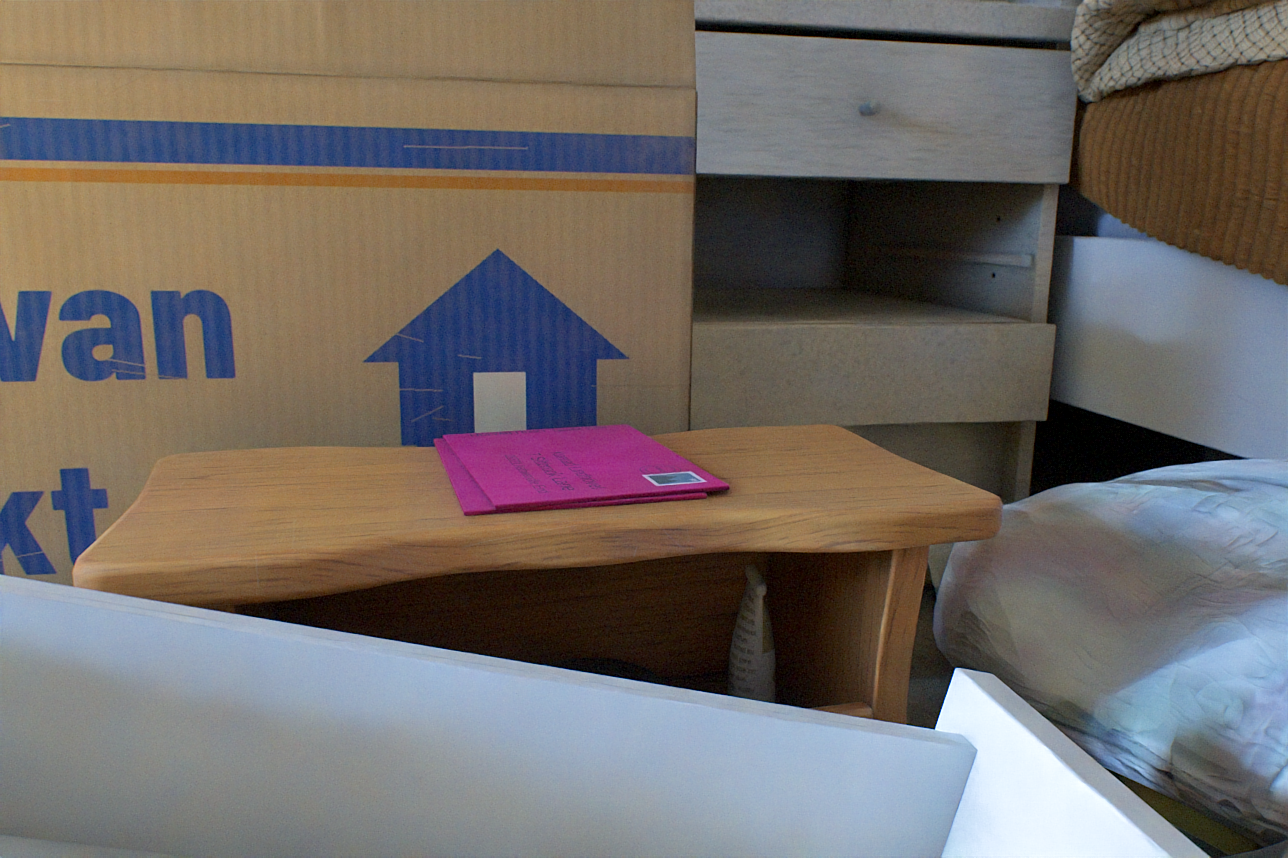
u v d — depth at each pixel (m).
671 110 0.547
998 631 0.593
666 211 0.558
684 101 0.547
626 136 0.545
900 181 1.389
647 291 0.565
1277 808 0.406
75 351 0.515
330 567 0.355
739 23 0.948
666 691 0.365
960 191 1.233
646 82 0.541
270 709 0.331
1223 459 1.043
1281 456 0.820
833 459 0.498
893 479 0.461
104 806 0.327
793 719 0.371
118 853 0.329
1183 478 0.622
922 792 0.388
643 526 0.395
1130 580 0.571
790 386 1.029
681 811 0.369
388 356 0.546
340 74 0.512
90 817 0.327
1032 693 0.554
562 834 0.362
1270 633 0.471
